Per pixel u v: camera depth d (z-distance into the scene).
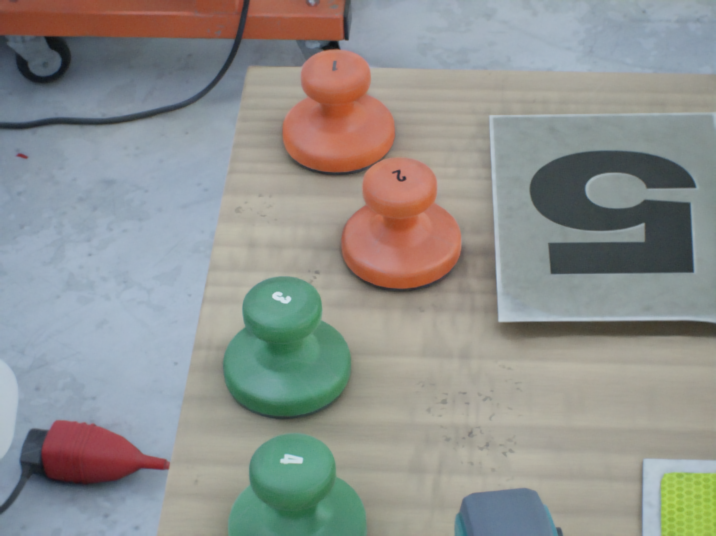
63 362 2.140
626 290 0.953
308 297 0.897
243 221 1.016
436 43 2.551
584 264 0.969
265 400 0.904
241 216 1.019
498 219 1.000
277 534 0.838
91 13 2.403
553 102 1.082
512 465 0.886
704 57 2.509
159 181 2.363
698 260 0.969
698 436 0.895
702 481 0.872
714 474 0.874
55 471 1.991
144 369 2.128
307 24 2.391
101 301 2.210
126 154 2.403
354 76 1.020
